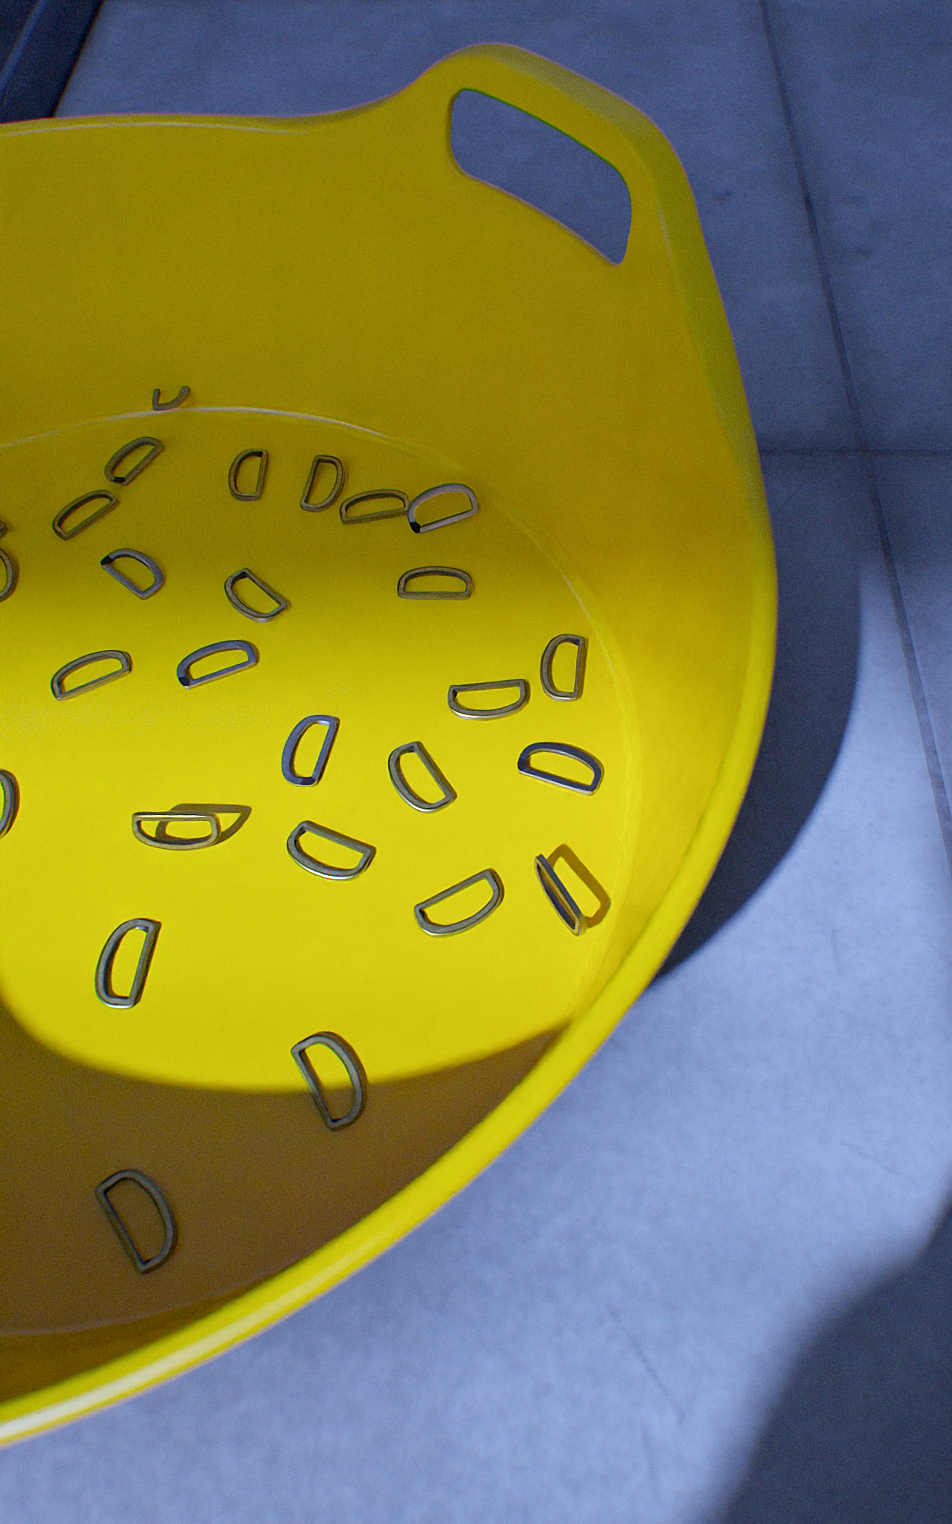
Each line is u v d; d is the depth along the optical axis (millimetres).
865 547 428
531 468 414
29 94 633
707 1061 320
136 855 359
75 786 374
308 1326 285
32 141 386
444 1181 187
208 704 391
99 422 474
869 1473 264
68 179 397
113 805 370
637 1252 293
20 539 439
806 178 569
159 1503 265
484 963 335
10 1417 170
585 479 385
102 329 444
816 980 333
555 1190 302
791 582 419
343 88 634
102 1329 282
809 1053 321
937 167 571
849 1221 295
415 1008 328
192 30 680
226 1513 264
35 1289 289
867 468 452
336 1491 265
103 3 704
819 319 505
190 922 345
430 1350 281
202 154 390
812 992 331
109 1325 283
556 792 367
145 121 383
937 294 513
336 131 370
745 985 332
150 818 349
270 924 344
